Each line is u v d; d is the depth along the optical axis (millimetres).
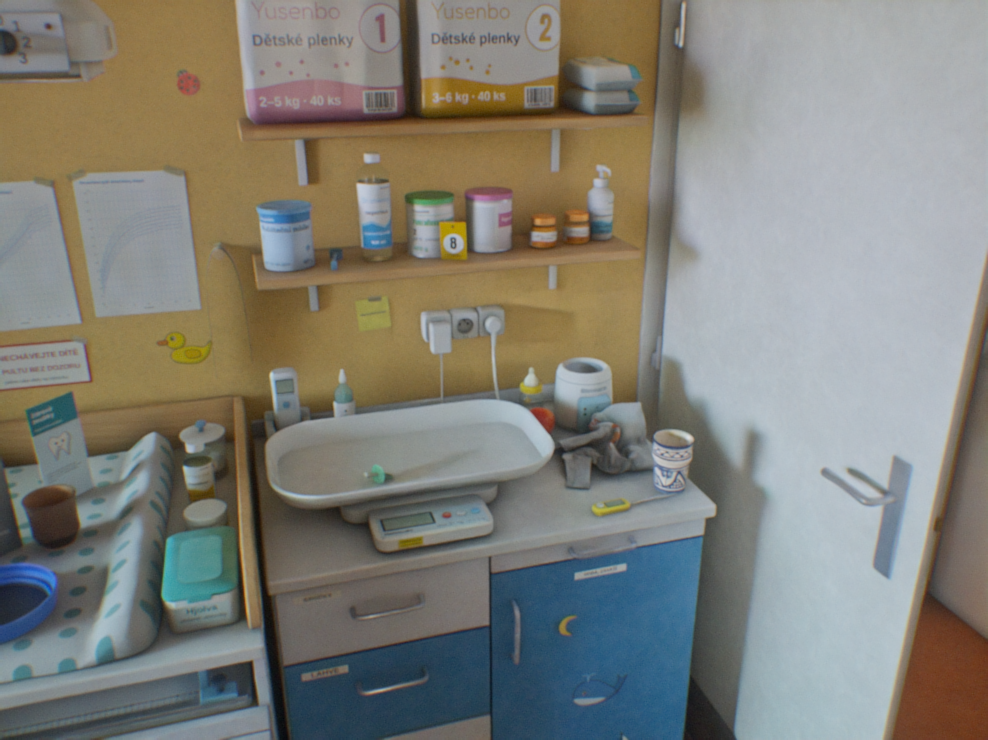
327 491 1638
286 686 1587
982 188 1201
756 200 1727
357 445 1816
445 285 2009
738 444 1898
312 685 1603
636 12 1909
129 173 1725
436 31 1643
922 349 1344
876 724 1554
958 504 2733
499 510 1689
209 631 1356
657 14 1924
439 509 1621
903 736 2321
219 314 1880
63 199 1709
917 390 1364
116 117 1684
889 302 1401
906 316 1368
